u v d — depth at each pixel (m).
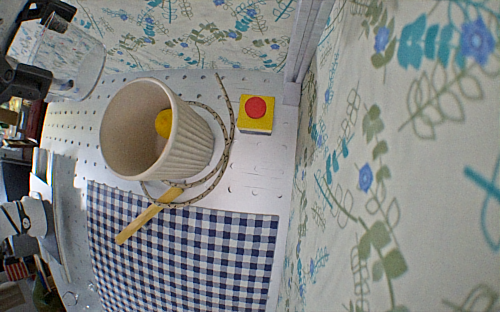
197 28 0.269
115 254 0.350
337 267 0.112
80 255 0.343
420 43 0.052
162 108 0.329
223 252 0.358
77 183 0.374
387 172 0.078
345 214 0.118
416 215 0.053
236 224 0.366
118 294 0.332
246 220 0.367
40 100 0.739
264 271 0.352
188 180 0.378
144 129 0.326
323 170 0.183
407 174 0.063
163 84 0.217
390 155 0.077
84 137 0.392
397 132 0.072
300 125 0.353
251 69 0.404
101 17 0.194
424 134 0.054
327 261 0.132
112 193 0.372
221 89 0.394
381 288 0.060
